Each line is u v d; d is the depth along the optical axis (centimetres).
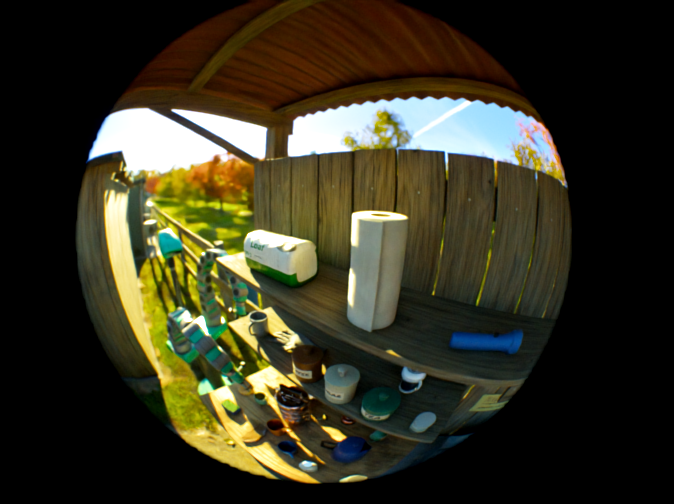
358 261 42.7
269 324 95.6
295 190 88.9
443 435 50.4
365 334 42.7
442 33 23.5
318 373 62.1
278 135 102.8
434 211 54.5
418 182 56.1
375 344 39.3
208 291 146.5
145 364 132.1
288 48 47.9
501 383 18.9
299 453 53.4
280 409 71.0
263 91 82.5
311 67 62.1
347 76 66.5
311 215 85.2
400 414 44.7
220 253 139.0
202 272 143.2
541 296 31.1
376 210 66.7
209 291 147.5
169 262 123.2
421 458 31.8
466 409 45.9
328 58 55.7
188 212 1475.6
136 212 473.7
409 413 44.2
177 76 50.6
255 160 99.7
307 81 72.9
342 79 68.2
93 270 89.8
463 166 46.3
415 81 54.9
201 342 67.8
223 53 41.4
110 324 101.5
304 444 60.5
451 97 59.9
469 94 51.1
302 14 28.9
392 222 38.7
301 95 88.3
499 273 43.0
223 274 252.7
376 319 43.3
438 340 37.7
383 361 71.7
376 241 39.1
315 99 84.7
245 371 200.2
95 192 85.6
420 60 44.4
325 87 78.5
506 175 37.8
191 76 55.0
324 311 51.9
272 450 53.1
